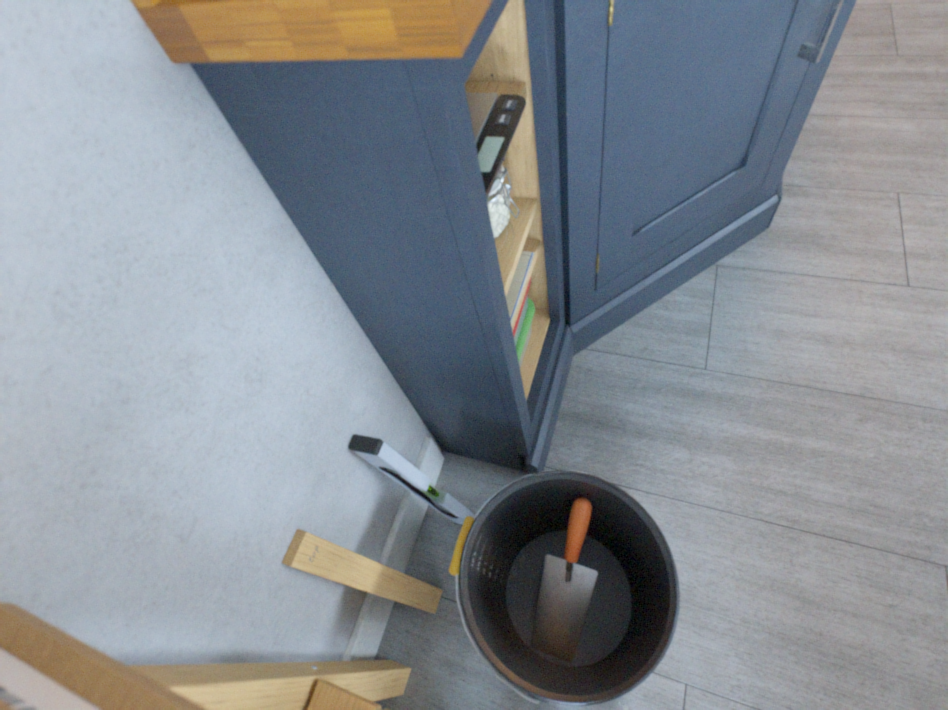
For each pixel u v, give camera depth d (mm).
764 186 1114
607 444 1049
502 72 621
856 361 1042
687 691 813
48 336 325
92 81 323
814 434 983
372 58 317
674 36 679
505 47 593
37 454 331
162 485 431
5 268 296
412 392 851
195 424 454
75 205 327
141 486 412
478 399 784
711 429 1025
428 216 449
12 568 328
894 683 770
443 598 954
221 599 527
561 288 957
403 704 877
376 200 452
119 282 364
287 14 308
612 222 897
